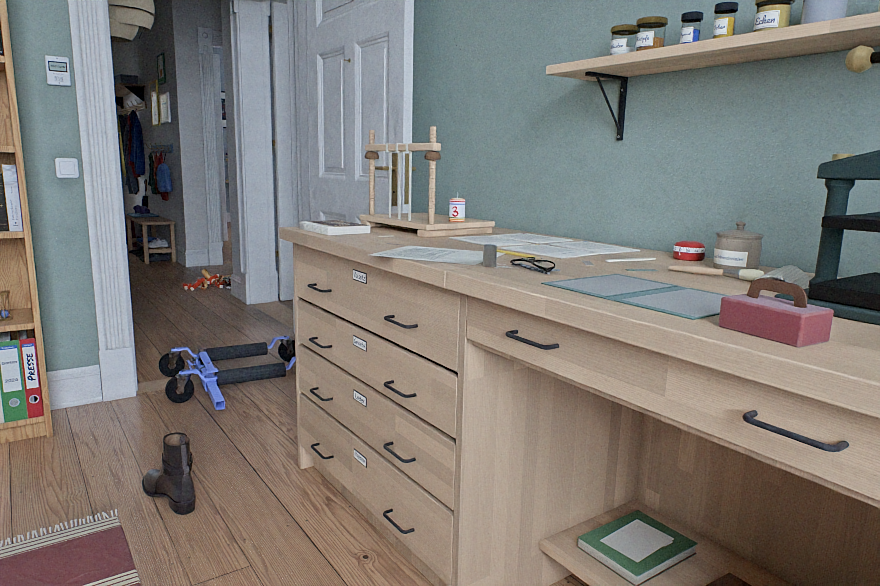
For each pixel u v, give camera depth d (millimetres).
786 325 803
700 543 1614
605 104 1854
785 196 1452
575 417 1607
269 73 4646
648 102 1732
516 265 1389
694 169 1636
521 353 1202
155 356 3523
